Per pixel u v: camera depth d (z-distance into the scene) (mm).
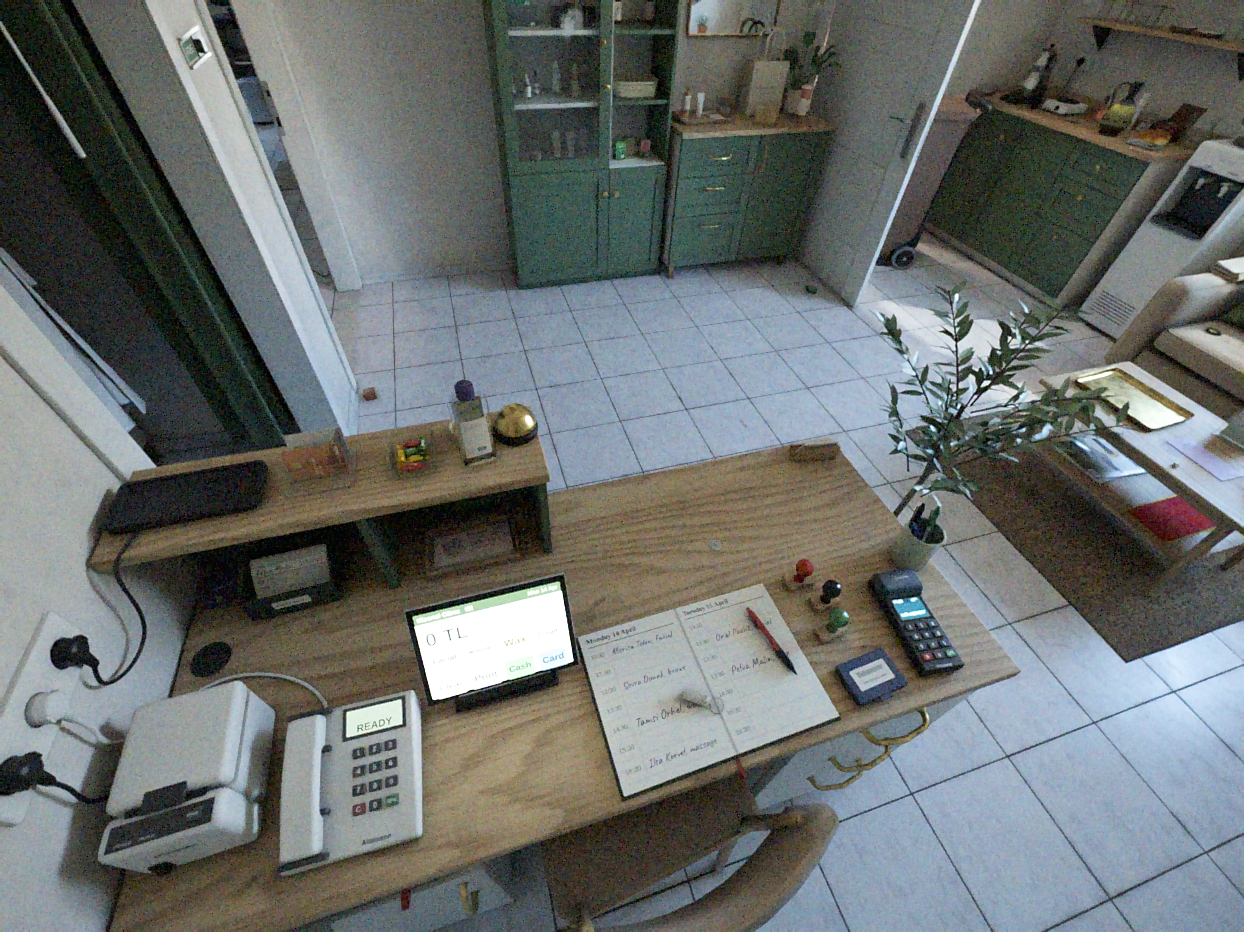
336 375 2303
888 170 2809
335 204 2921
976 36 3307
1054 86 3464
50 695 628
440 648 831
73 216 1628
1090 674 1713
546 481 908
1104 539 2087
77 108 1271
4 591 626
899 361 2887
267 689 880
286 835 695
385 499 847
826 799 1447
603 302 3213
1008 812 1440
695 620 978
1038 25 3370
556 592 861
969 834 1403
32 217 1602
